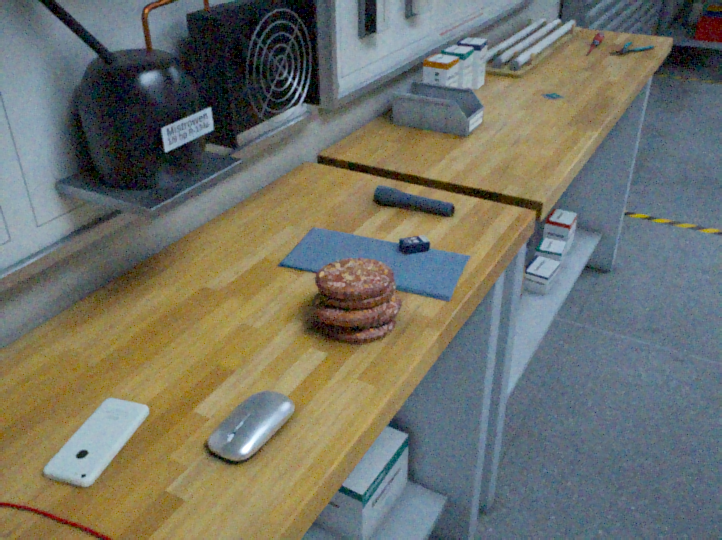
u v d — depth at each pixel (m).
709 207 3.306
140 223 1.114
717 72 5.213
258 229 1.228
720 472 1.923
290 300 1.036
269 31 1.117
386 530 1.573
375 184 1.385
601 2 3.331
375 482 1.489
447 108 1.591
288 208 1.297
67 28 0.878
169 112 0.850
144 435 0.802
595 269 2.838
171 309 1.019
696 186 3.507
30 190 0.889
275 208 1.298
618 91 1.882
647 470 1.932
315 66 1.198
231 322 0.990
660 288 2.714
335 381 0.879
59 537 0.685
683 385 2.231
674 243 3.015
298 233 1.214
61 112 0.900
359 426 0.811
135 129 0.842
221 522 0.698
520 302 2.345
